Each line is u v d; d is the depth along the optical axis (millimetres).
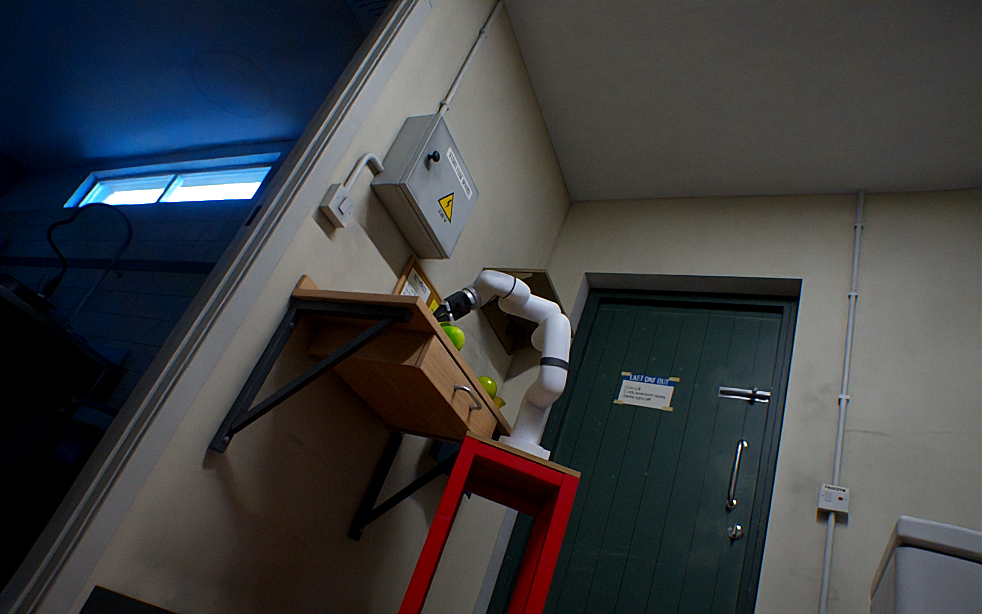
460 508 2535
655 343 2783
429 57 2084
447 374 1596
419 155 1866
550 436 2685
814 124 2433
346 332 1657
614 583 2296
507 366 2813
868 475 2020
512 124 2632
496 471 1776
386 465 2037
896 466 2002
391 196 1891
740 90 2428
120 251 3574
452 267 2330
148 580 1371
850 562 1908
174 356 1407
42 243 4318
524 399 1856
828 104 2344
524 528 2505
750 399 2473
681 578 2217
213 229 3465
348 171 1798
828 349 2303
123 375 3026
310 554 1812
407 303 1455
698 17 2248
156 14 3200
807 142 2509
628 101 2655
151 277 3442
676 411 2569
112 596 1292
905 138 2353
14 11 3603
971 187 2439
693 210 2917
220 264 1561
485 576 2353
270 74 3284
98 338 3310
